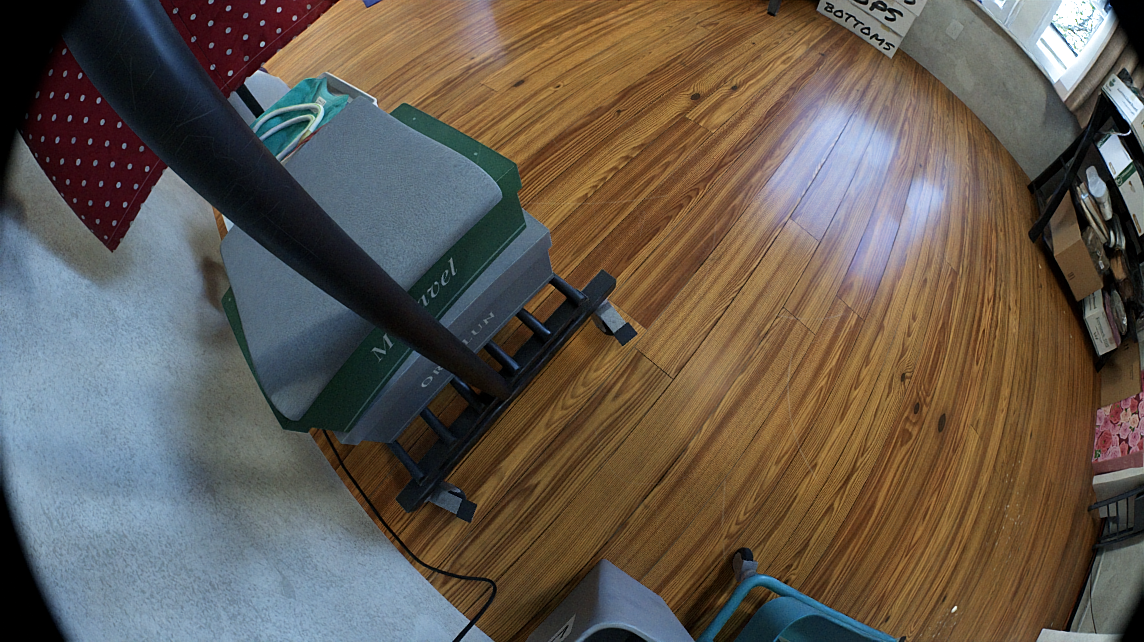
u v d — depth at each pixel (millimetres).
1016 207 831
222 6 159
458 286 354
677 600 519
